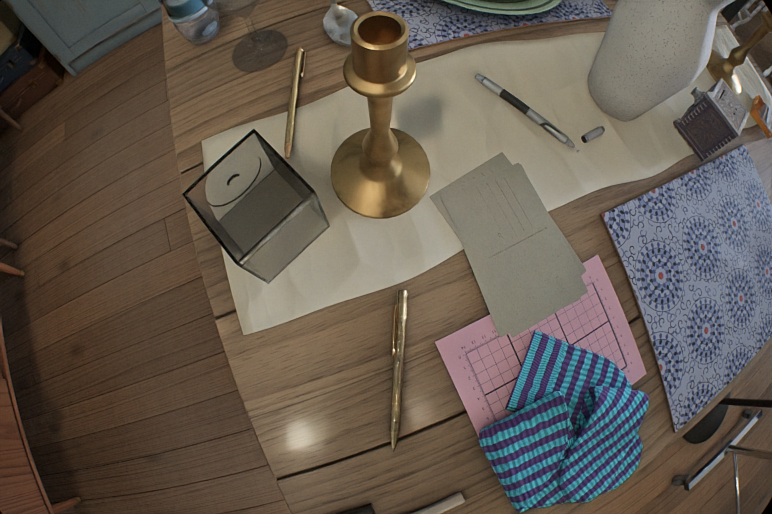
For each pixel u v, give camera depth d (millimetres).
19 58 1014
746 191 368
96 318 1068
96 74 1290
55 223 1141
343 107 384
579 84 395
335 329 339
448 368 330
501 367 329
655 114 390
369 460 314
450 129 379
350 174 355
